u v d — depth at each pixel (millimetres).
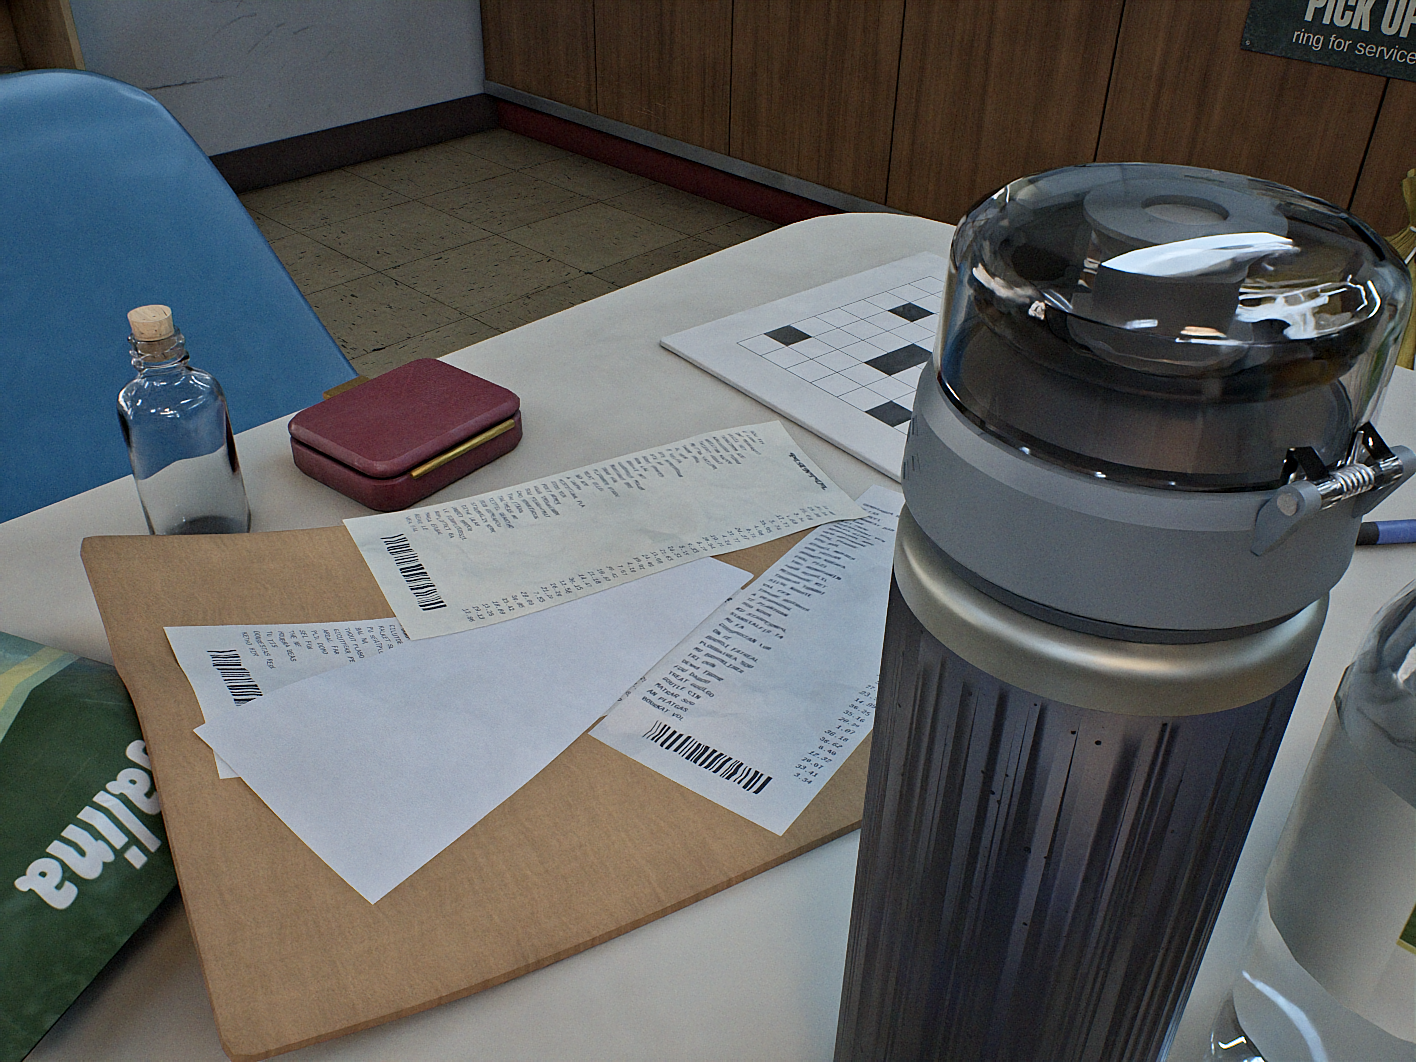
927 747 215
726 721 437
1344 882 256
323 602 461
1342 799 254
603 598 490
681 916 375
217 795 364
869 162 2615
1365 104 1929
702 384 653
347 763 390
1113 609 180
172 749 369
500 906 367
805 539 527
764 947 366
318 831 368
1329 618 499
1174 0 2064
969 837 215
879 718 234
